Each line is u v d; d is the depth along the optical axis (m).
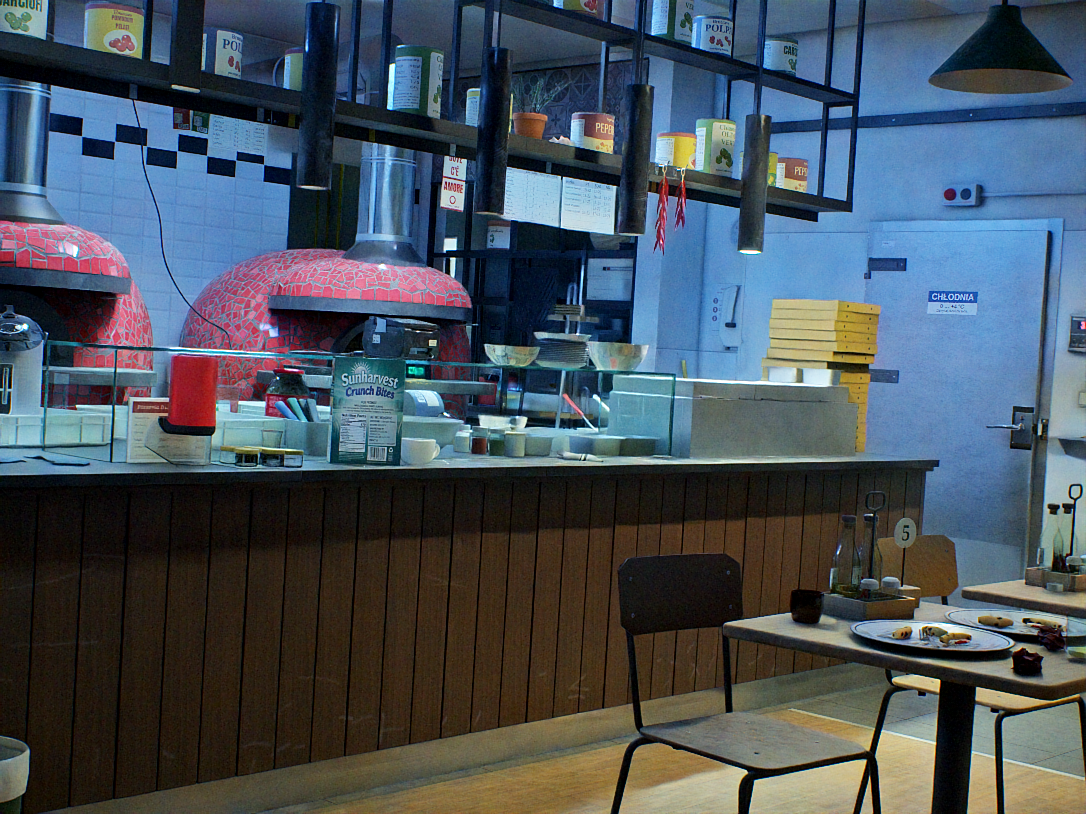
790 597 5.995
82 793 3.851
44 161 6.391
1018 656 2.825
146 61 4.351
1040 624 3.311
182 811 4.076
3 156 6.268
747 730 3.595
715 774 4.924
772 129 8.397
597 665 5.210
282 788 4.307
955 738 3.192
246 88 4.595
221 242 9.235
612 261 9.416
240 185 9.305
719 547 5.649
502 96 5.053
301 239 13.250
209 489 4.015
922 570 4.492
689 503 5.505
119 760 3.918
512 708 4.930
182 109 4.652
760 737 3.535
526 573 4.935
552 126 9.523
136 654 3.933
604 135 5.749
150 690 3.969
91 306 6.678
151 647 3.963
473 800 4.483
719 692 5.723
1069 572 4.069
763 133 6.079
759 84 6.387
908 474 6.557
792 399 6.169
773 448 6.081
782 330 6.770
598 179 5.982
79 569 3.804
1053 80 3.220
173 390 3.999
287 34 9.229
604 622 5.221
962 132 7.672
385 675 4.537
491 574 4.822
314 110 4.535
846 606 3.337
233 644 4.146
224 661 4.129
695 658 5.588
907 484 6.556
